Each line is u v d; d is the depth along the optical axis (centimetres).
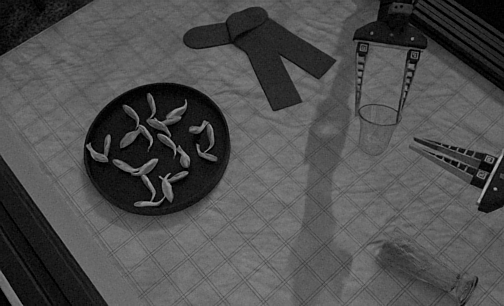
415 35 88.7
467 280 100.8
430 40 130.2
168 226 107.6
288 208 108.9
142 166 112.9
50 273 34.3
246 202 109.8
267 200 109.9
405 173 112.3
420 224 106.6
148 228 107.4
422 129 117.6
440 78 124.4
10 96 124.5
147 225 107.8
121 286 89.9
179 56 129.4
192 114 119.9
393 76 125.0
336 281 101.3
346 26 133.0
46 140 118.3
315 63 126.9
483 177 79.5
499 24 230.7
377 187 110.8
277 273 102.3
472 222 106.6
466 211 107.8
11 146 94.3
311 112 120.5
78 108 122.4
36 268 35.4
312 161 114.2
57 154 116.5
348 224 106.9
